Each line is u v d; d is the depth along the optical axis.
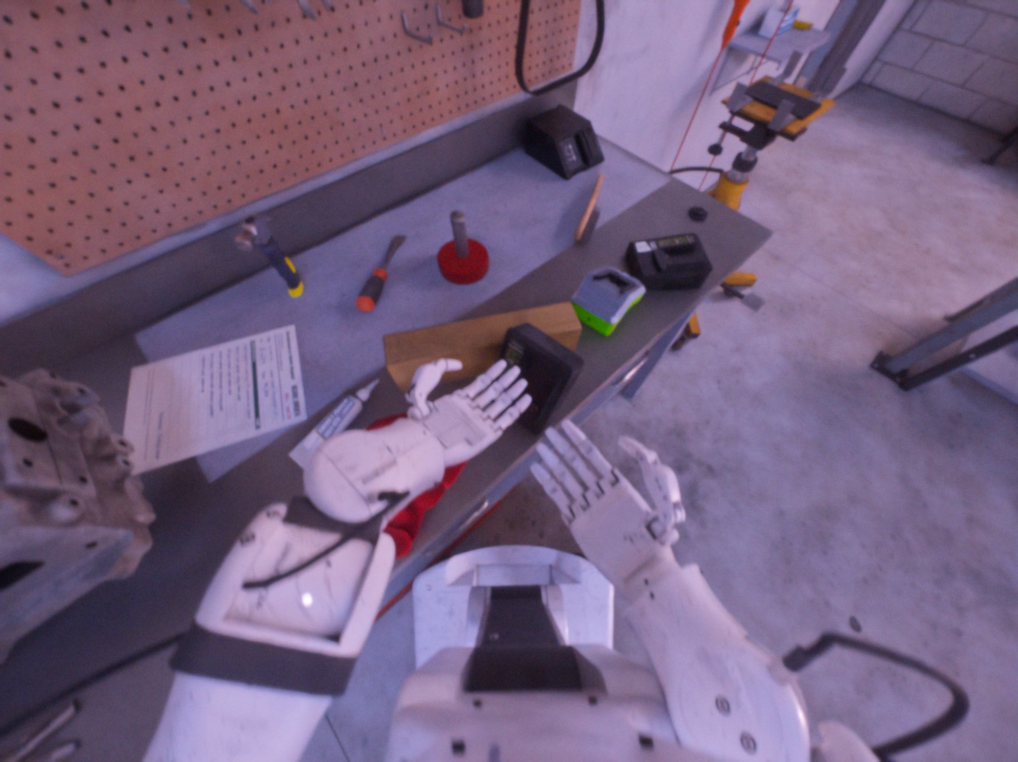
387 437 0.312
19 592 0.366
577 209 0.896
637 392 1.634
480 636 0.522
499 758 0.129
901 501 1.459
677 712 0.228
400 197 0.885
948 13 2.786
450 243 0.775
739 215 0.904
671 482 0.312
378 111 0.724
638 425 1.590
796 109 1.132
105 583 0.484
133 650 0.450
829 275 2.082
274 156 0.656
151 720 0.419
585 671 0.329
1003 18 2.635
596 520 0.350
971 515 1.440
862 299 1.997
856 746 0.201
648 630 0.265
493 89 0.863
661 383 1.698
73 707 0.417
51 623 0.461
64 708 0.416
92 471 0.421
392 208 0.880
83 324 0.628
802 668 0.204
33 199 0.500
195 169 0.594
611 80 1.146
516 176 0.957
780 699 0.207
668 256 0.754
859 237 2.255
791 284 2.039
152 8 0.464
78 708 0.421
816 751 0.215
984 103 2.901
